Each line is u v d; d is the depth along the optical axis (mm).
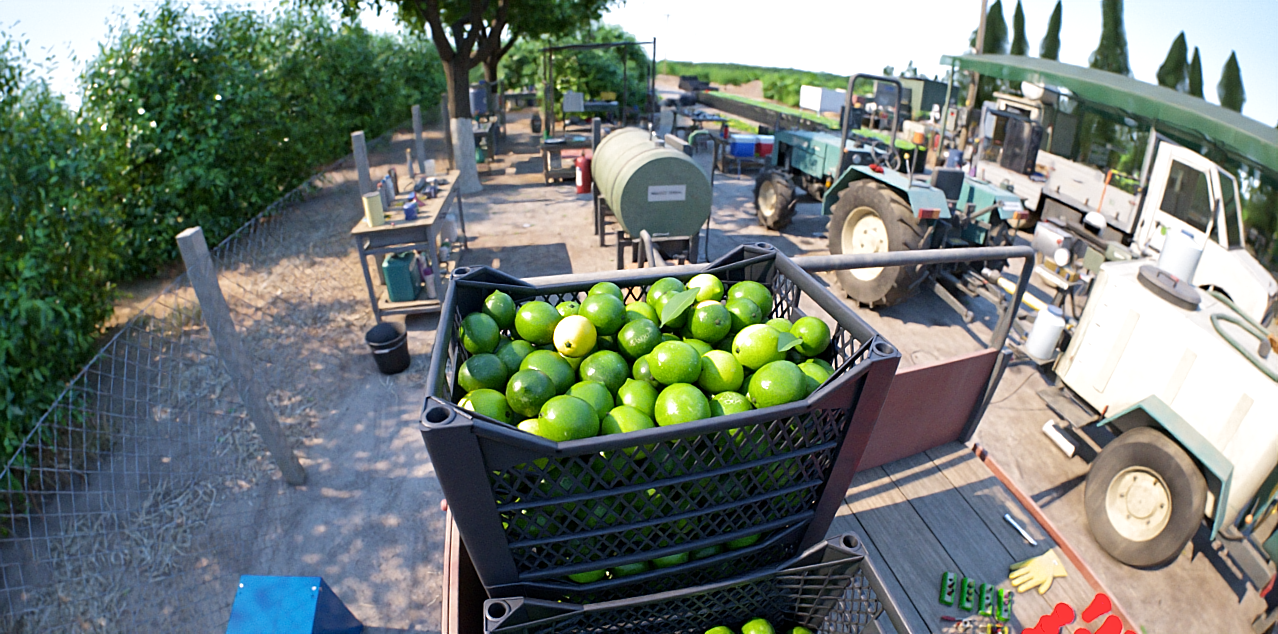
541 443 439
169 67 3855
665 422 505
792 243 5236
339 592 1609
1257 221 6568
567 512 509
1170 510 1258
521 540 517
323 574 1668
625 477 553
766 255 777
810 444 559
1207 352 1236
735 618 682
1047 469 2203
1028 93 11977
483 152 8768
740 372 580
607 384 582
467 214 5974
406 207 3135
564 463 532
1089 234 3812
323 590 1285
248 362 1770
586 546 565
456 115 6370
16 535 1045
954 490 1343
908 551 1162
